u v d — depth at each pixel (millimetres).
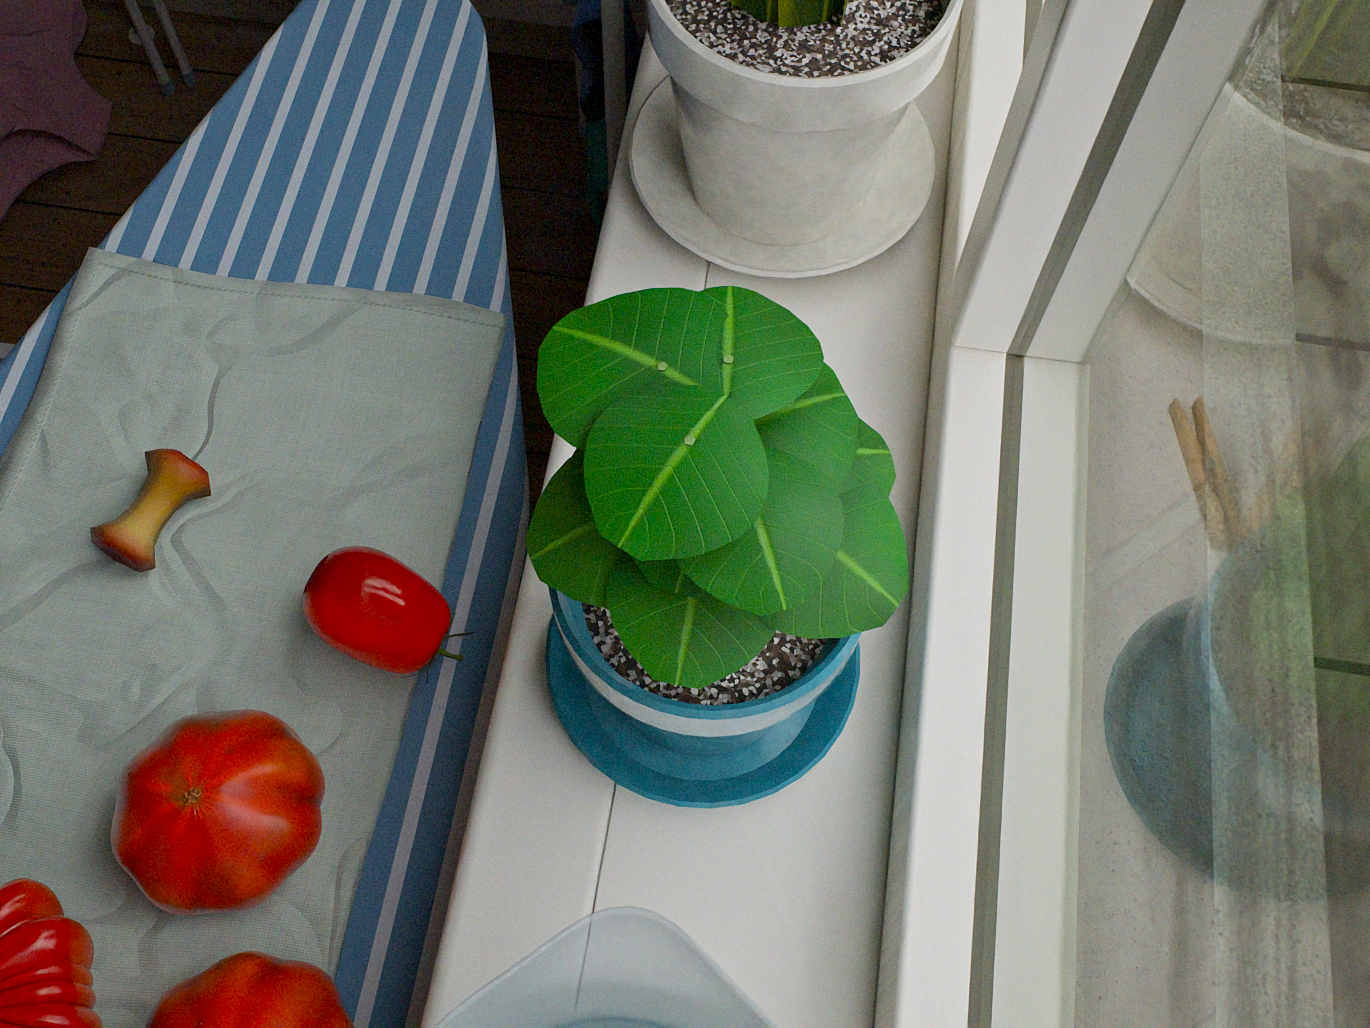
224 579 668
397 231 767
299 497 689
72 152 1770
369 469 696
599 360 381
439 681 649
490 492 695
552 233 1838
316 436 704
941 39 537
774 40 561
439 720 641
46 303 1773
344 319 736
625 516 357
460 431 708
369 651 614
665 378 374
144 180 1866
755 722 447
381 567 614
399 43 831
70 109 1721
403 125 802
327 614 606
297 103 808
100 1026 556
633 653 393
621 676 466
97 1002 580
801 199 608
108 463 694
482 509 690
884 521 409
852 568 399
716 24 565
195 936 592
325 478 694
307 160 789
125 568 669
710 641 390
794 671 467
